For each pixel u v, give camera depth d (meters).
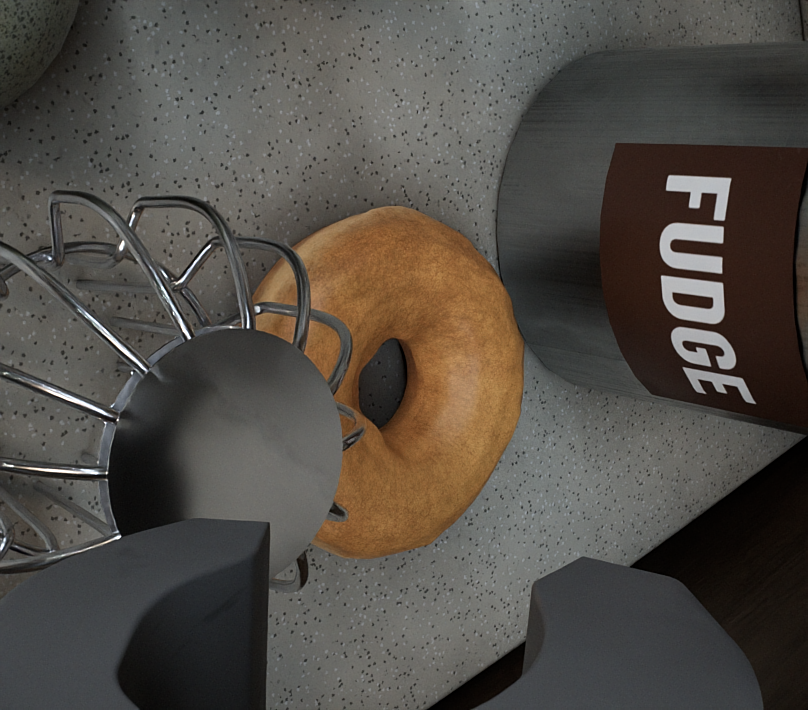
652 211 0.352
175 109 0.328
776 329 0.327
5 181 0.300
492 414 0.370
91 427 0.325
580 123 0.384
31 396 0.313
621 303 0.370
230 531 0.169
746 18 0.483
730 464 0.517
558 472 0.447
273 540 0.224
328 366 0.328
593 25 0.426
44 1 0.244
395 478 0.351
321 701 0.390
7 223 0.302
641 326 0.367
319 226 0.364
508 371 0.371
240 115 0.341
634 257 0.359
